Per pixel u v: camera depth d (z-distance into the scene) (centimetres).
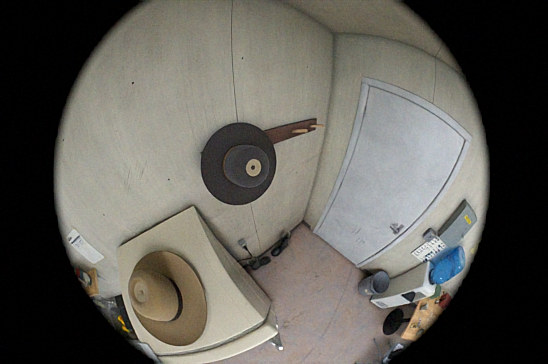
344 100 80.2
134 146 27.5
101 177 19.2
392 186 75.3
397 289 58.3
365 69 54.4
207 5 13.3
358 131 83.1
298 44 45.5
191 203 55.3
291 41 42.5
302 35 42.6
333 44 57.3
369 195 96.1
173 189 45.8
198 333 13.5
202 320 17.8
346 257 148.0
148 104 25.2
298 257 158.6
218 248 51.9
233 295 26.8
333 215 142.4
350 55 55.5
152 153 33.8
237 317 21.3
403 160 61.8
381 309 68.5
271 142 62.5
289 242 177.6
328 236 164.3
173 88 28.6
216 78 36.3
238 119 51.8
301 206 158.4
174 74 26.0
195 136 43.1
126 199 30.4
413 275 50.5
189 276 28.6
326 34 48.8
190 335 12.1
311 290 120.0
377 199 90.3
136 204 34.6
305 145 96.2
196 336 12.4
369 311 74.5
